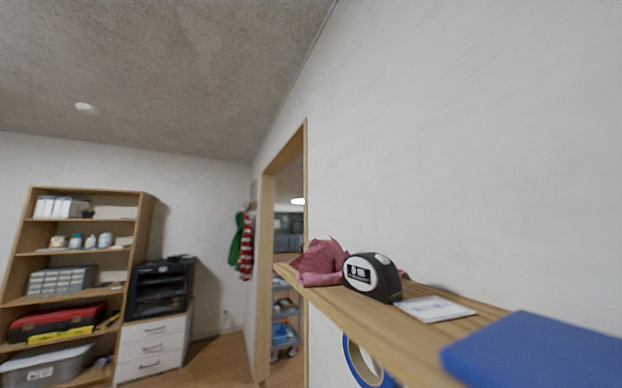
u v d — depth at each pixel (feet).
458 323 0.533
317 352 1.718
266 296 4.417
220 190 6.478
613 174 0.471
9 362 3.630
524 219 0.604
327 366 1.556
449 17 0.862
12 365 3.545
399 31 1.121
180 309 4.578
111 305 4.845
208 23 2.089
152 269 4.473
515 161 0.632
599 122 0.494
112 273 4.951
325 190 1.799
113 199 5.204
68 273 4.406
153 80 2.926
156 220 5.566
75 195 4.891
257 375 4.067
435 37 0.916
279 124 3.625
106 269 4.915
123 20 2.057
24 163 4.614
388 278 0.674
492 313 0.591
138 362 4.086
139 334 4.166
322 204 1.833
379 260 0.715
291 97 3.031
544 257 0.561
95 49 2.401
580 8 0.534
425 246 0.887
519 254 0.608
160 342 4.296
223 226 6.331
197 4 1.907
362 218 1.298
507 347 0.371
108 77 2.865
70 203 4.277
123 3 1.897
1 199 4.366
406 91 1.046
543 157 0.577
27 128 4.413
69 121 4.110
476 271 0.706
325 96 1.940
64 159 4.932
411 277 0.940
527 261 0.591
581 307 0.498
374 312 0.599
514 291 0.612
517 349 0.365
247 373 4.286
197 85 3.035
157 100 3.406
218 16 2.018
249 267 4.966
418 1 1.017
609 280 0.466
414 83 1.003
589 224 0.496
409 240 0.964
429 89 0.925
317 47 2.220
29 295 3.997
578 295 0.504
